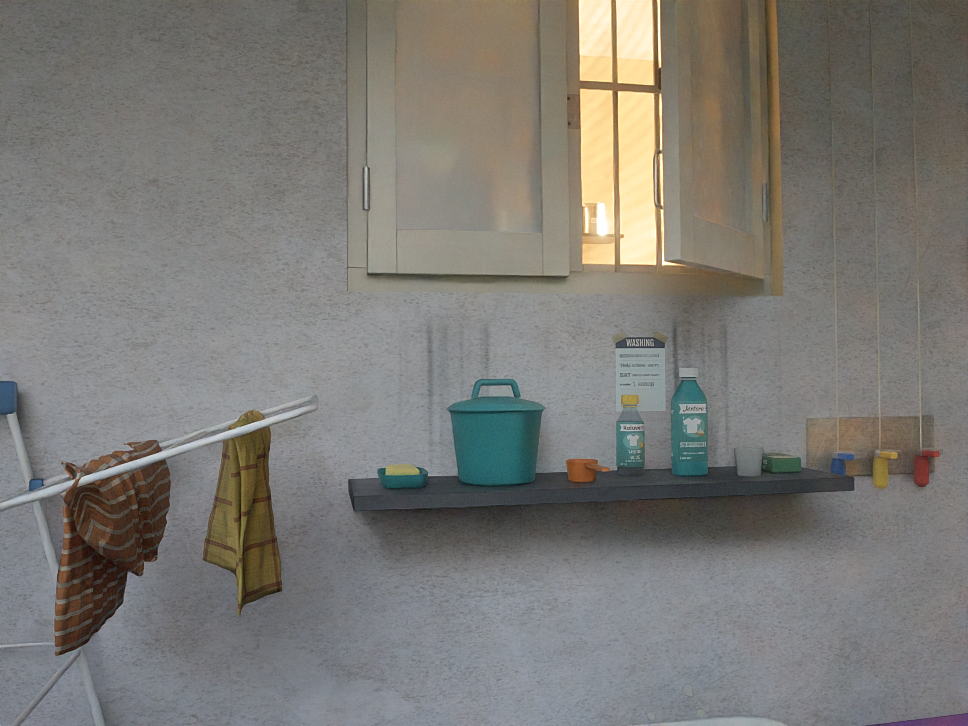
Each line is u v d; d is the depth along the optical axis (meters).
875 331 1.772
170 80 1.504
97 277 1.473
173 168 1.502
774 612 1.713
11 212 1.448
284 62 1.544
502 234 1.626
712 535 1.690
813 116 1.754
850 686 1.744
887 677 1.762
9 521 1.437
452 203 1.625
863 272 1.769
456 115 1.630
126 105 1.489
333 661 1.539
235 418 1.514
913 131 1.763
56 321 1.459
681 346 1.685
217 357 1.511
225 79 1.523
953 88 1.824
